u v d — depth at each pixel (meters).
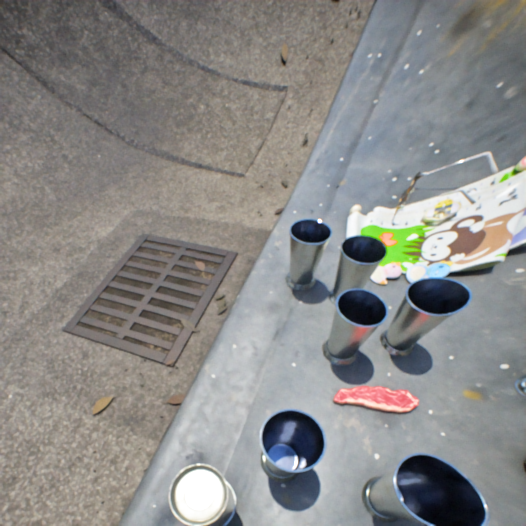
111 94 1.280
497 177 0.663
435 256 0.604
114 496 0.569
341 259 0.485
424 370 0.492
